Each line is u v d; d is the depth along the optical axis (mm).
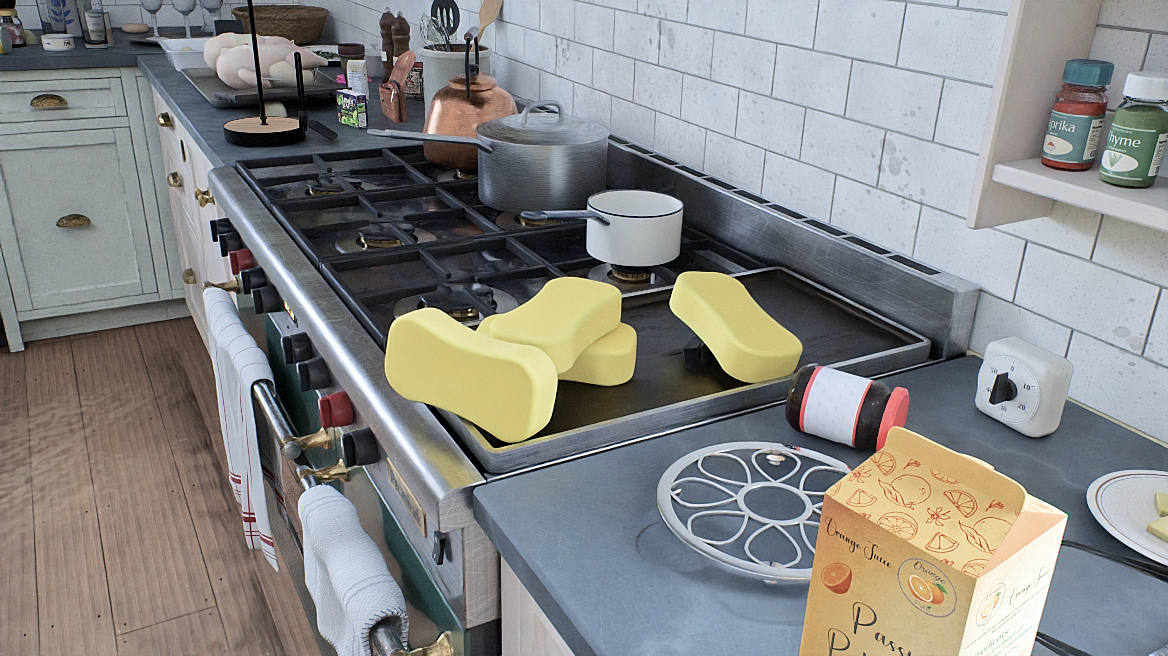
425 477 898
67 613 2038
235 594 2100
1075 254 1025
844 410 917
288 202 1606
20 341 3140
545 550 787
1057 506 868
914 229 1210
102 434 2692
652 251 1365
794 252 1351
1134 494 872
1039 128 978
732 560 747
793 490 838
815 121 1332
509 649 941
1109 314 1003
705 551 756
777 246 1381
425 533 998
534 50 2047
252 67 2342
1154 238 949
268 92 2216
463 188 1748
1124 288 984
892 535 488
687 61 1571
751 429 977
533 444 903
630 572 764
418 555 1048
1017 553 478
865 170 1266
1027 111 959
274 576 2157
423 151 2007
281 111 2235
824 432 937
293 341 1351
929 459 511
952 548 472
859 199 1284
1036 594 517
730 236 1475
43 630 1991
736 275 1325
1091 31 961
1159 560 778
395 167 1842
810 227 1316
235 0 3625
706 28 1518
